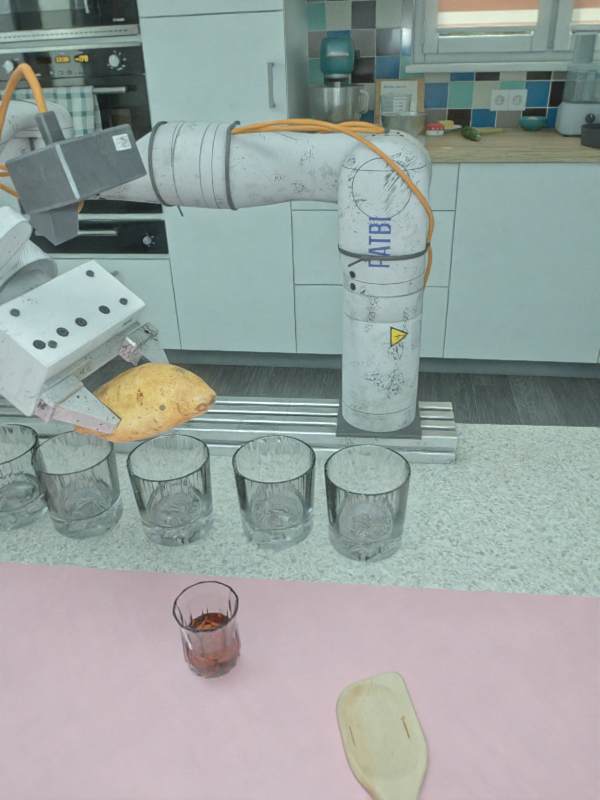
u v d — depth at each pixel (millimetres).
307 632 572
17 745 485
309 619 585
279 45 2120
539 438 832
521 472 770
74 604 609
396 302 692
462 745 475
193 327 2691
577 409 2407
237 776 460
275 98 2204
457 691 515
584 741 473
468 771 457
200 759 472
